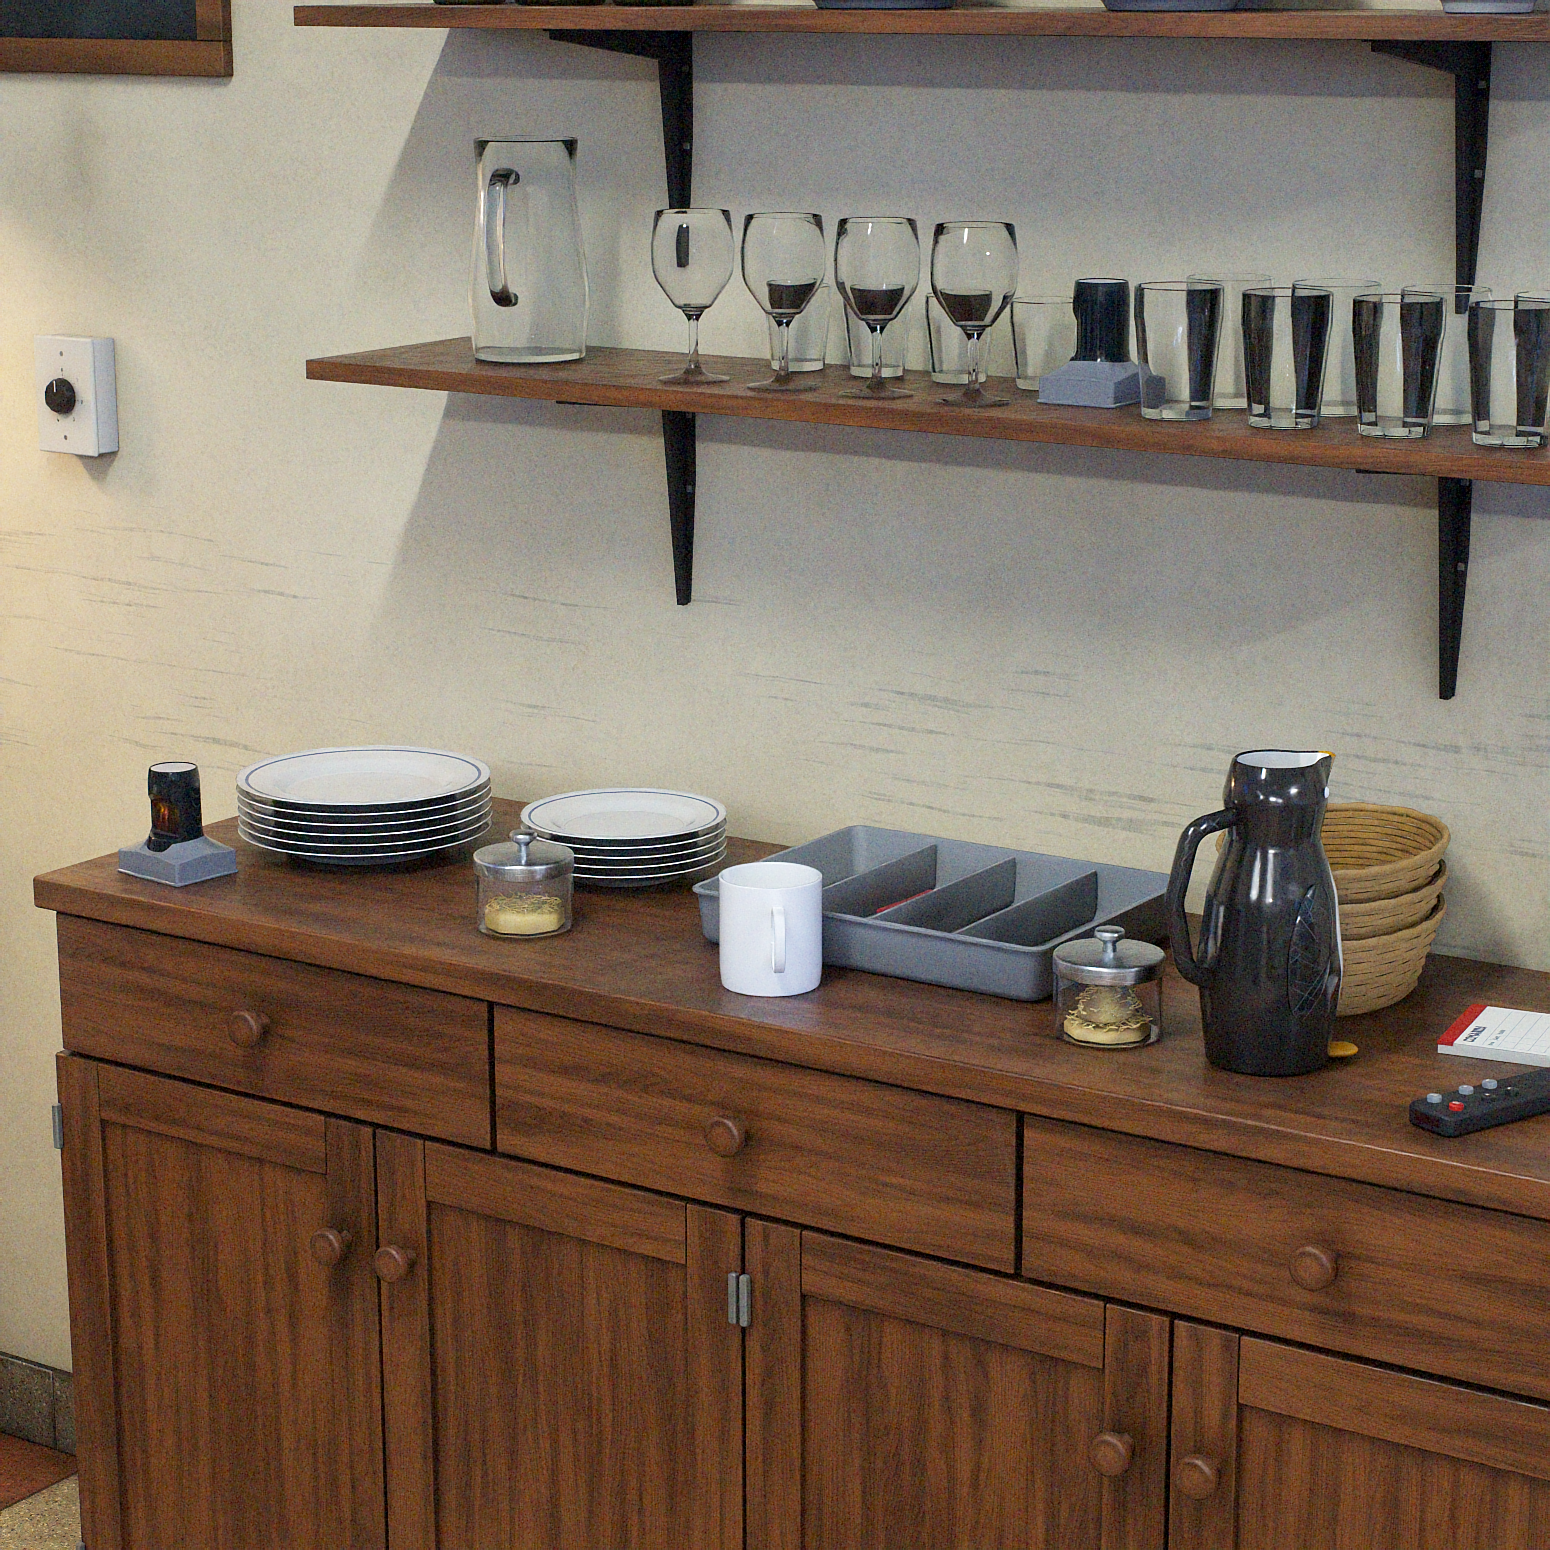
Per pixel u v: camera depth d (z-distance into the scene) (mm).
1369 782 2941
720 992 2821
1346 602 2920
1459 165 2763
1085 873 3005
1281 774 2563
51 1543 3813
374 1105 3006
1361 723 2934
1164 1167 2567
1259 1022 2590
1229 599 2981
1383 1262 2479
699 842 3157
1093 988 2690
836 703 3233
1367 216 2841
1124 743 3068
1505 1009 2738
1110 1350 2626
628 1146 2854
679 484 3266
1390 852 2885
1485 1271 2435
